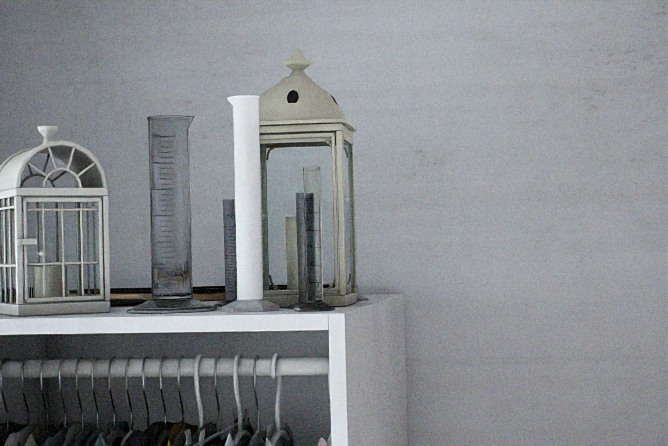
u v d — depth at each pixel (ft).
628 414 6.369
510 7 6.499
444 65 6.548
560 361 6.427
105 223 5.087
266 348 6.475
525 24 6.486
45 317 4.803
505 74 6.497
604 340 6.394
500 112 6.498
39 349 6.548
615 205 6.397
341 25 6.639
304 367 5.597
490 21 6.515
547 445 6.430
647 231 6.370
